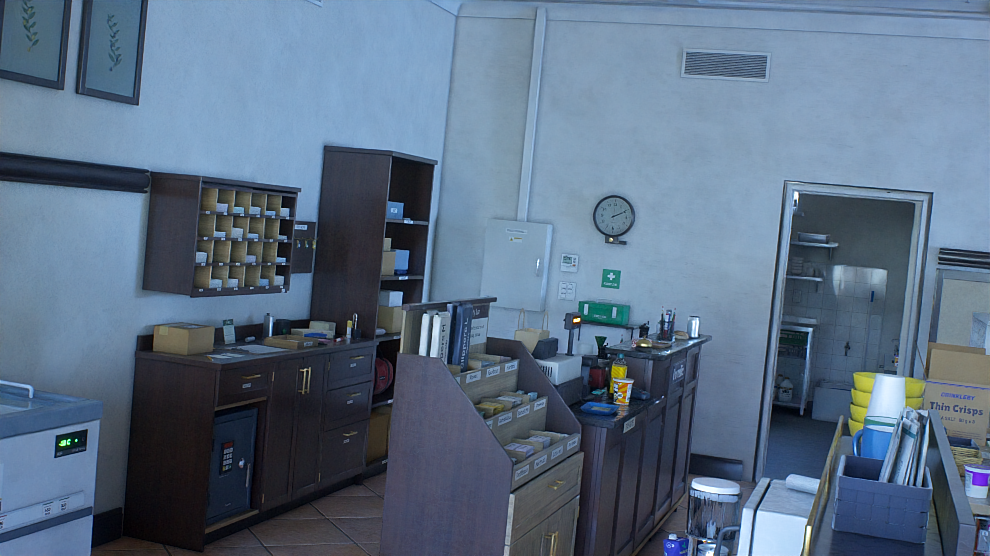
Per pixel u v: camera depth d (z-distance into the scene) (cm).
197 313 579.1
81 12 473.2
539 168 846.0
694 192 811.5
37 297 466.7
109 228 506.1
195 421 524.0
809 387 1195.7
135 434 534.0
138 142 519.1
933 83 761.6
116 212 509.6
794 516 212.7
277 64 627.1
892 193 770.3
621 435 504.7
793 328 1138.3
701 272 810.7
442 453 381.0
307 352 595.5
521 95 849.5
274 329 651.2
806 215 1195.4
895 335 1169.6
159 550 520.7
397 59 773.5
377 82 748.2
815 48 784.8
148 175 528.8
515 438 420.3
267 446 568.2
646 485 569.2
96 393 509.2
